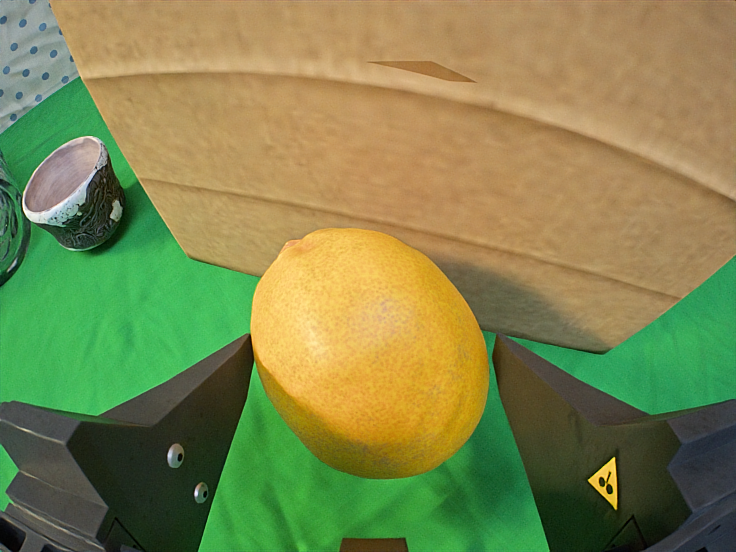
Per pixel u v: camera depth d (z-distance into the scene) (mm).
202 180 158
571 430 77
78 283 226
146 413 73
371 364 97
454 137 108
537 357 104
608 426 64
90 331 208
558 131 95
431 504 169
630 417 69
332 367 97
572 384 87
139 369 198
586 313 174
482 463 180
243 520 161
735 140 70
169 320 216
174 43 95
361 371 96
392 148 118
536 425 93
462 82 90
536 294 171
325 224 166
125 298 222
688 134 77
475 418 112
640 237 118
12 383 182
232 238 198
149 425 69
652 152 88
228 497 167
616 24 62
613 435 62
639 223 113
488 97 92
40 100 364
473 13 73
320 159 131
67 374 192
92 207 202
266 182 149
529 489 172
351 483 175
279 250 197
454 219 142
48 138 317
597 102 82
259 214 171
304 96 107
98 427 52
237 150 136
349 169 132
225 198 167
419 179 128
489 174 118
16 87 319
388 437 99
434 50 84
